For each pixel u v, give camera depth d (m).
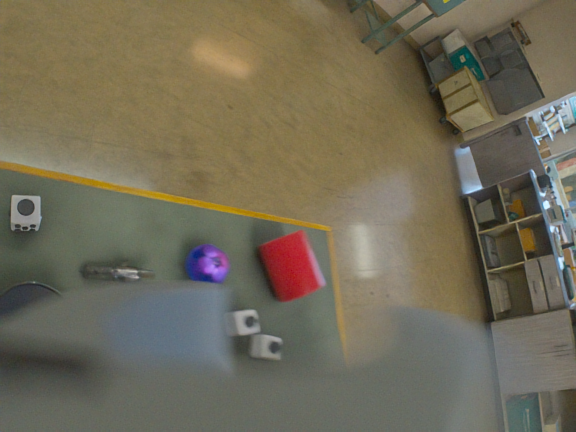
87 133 1.197
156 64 1.513
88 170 1.165
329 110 2.433
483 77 4.319
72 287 0.367
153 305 0.075
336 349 0.634
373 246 2.280
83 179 0.413
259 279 0.564
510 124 4.132
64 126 1.138
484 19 4.177
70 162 1.124
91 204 0.412
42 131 1.074
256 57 2.050
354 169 2.410
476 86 4.413
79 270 0.372
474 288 3.410
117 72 1.356
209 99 1.681
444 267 2.995
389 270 2.330
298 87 2.257
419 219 2.908
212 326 0.102
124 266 0.385
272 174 1.829
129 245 0.433
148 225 0.461
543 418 2.687
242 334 0.474
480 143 4.451
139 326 0.069
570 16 3.494
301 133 2.116
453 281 3.056
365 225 2.289
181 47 1.652
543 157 7.513
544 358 2.778
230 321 0.489
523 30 3.986
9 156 0.972
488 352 0.052
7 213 0.335
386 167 2.766
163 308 0.079
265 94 1.996
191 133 1.544
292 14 2.548
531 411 2.815
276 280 0.536
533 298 3.105
